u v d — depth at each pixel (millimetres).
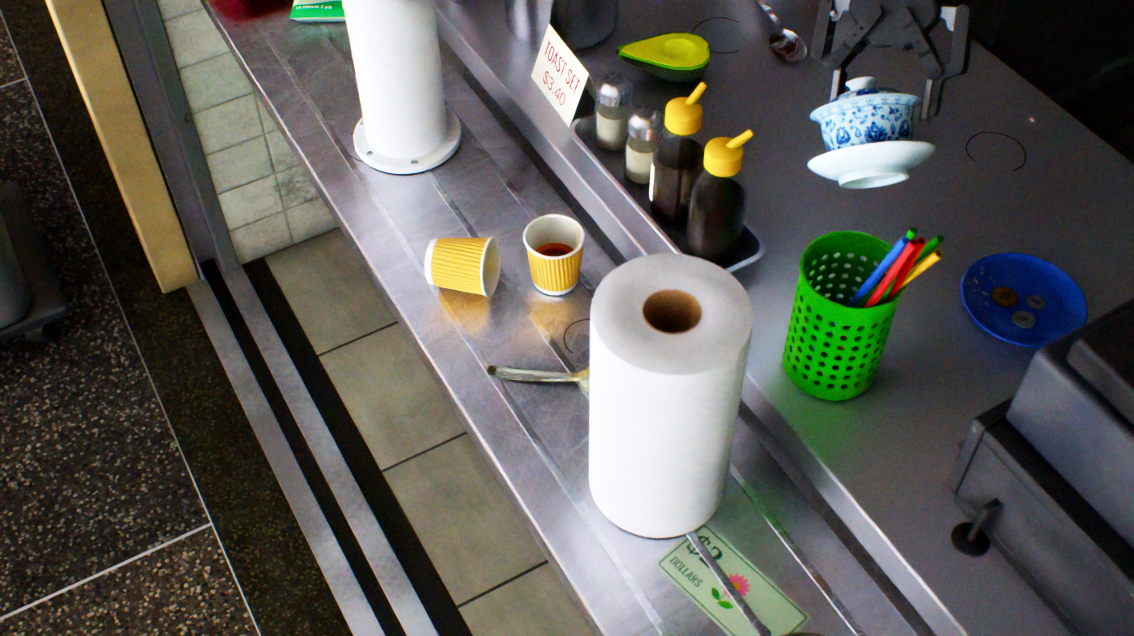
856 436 1027
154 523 2007
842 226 1194
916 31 1038
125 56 1944
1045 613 915
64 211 2509
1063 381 832
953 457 1011
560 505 1055
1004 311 1110
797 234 1187
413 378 2206
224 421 2146
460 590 1921
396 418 2147
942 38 1396
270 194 2312
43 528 2002
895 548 955
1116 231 1185
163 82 2015
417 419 2145
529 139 1335
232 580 1936
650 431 913
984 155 1261
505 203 1307
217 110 2116
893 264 916
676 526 1018
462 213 1297
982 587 931
